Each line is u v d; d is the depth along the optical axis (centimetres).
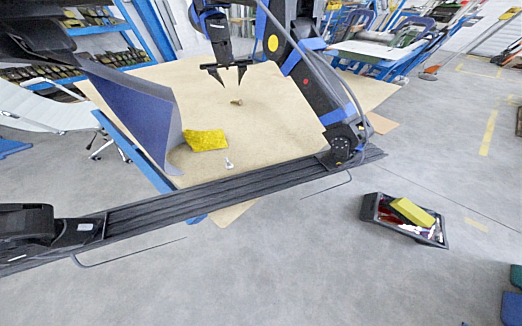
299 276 86.4
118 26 156.1
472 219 108.6
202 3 27.4
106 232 25.9
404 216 89.3
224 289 82.4
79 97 111.5
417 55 158.0
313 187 124.0
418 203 116.0
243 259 91.4
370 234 101.3
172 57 248.2
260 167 38.8
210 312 76.6
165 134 23.0
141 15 191.2
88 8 135.1
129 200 114.9
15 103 89.9
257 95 63.3
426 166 139.7
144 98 18.4
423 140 163.0
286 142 45.0
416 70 295.4
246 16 279.7
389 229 103.5
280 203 114.7
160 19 207.8
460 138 165.8
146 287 82.5
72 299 79.1
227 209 31.6
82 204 112.5
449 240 99.5
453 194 121.3
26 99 95.5
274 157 41.1
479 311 78.0
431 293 82.3
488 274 88.0
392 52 90.1
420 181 129.0
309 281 85.0
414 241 98.8
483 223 106.8
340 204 114.8
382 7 127.8
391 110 200.9
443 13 176.1
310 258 92.1
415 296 81.4
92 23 153.8
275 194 119.6
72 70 160.4
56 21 10.1
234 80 72.6
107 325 73.3
